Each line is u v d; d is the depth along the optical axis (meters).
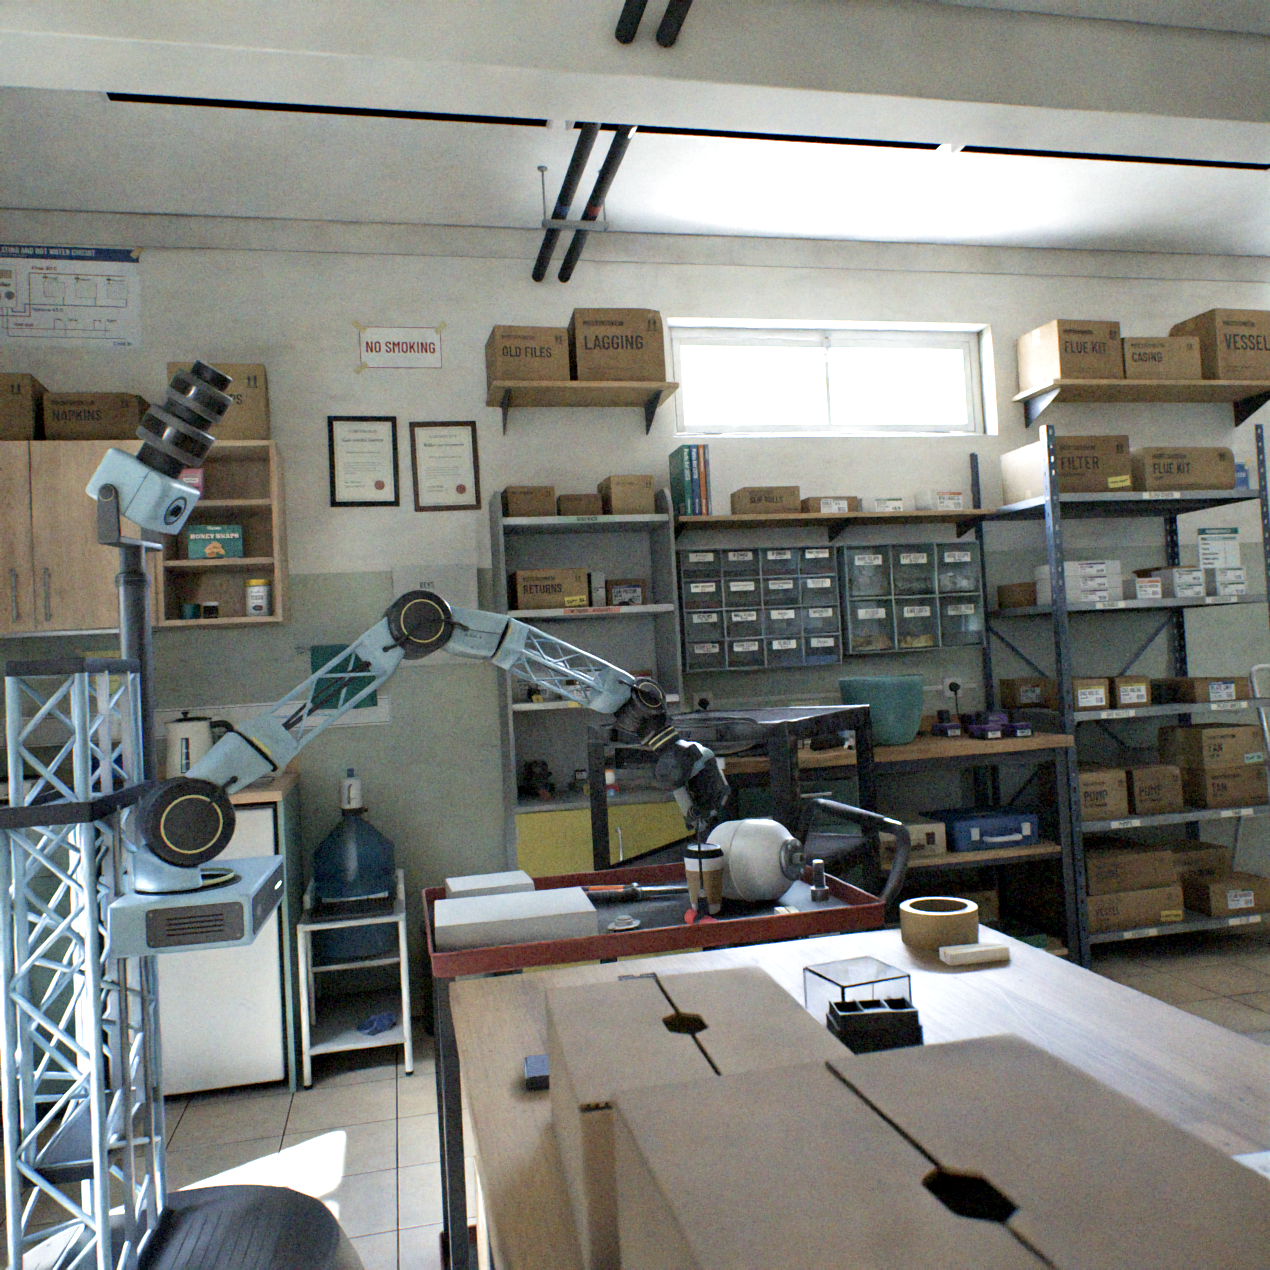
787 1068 0.625
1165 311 4.595
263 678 3.702
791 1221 0.456
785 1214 0.462
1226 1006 3.413
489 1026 1.185
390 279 3.860
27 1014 1.524
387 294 3.855
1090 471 3.904
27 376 3.324
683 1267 0.458
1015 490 4.133
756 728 2.526
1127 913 3.849
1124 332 4.544
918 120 2.762
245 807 3.190
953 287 4.370
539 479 3.950
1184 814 3.888
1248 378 4.338
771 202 3.796
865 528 4.236
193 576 3.648
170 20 2.257
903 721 3.639
